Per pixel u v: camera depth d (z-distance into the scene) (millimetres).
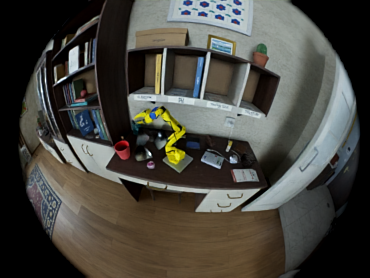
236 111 589
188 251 682
